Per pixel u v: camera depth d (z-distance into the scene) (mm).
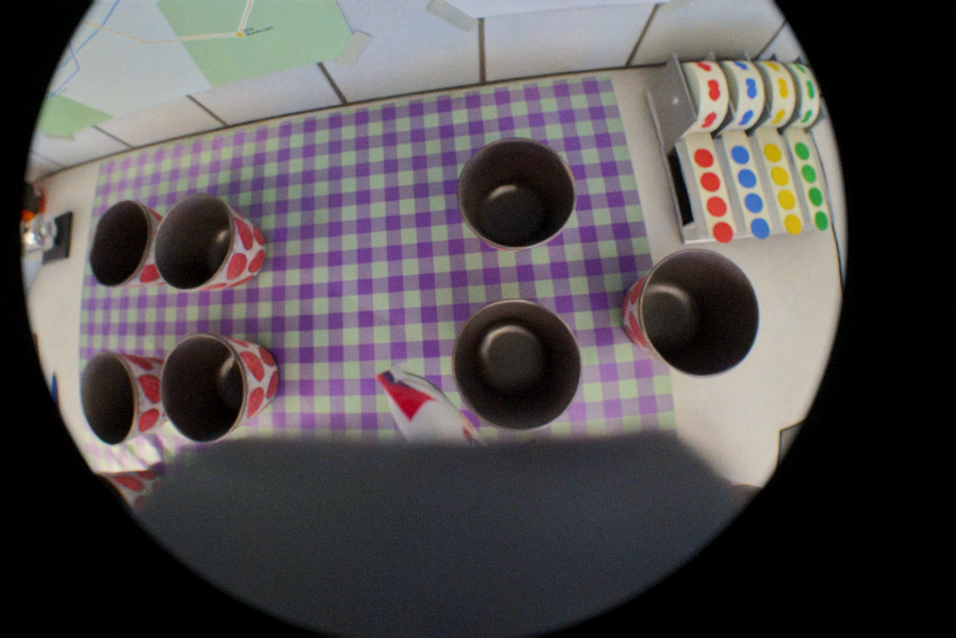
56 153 405
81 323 387
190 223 336
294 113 403
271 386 312
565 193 278
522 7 276
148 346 365
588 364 299
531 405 264
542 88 363
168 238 321
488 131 361
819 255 285
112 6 221
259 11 258
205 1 241
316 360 335
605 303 308
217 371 332
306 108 393
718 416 273
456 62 339
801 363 268
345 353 332
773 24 275
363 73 345
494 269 329
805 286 282
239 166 397
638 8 277
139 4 228
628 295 283
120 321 378
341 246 356
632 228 319
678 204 312
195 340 291
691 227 303
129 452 341
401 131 375
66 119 341
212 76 323
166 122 386
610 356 298
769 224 273
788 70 265
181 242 334
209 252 363
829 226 288
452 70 350
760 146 288
